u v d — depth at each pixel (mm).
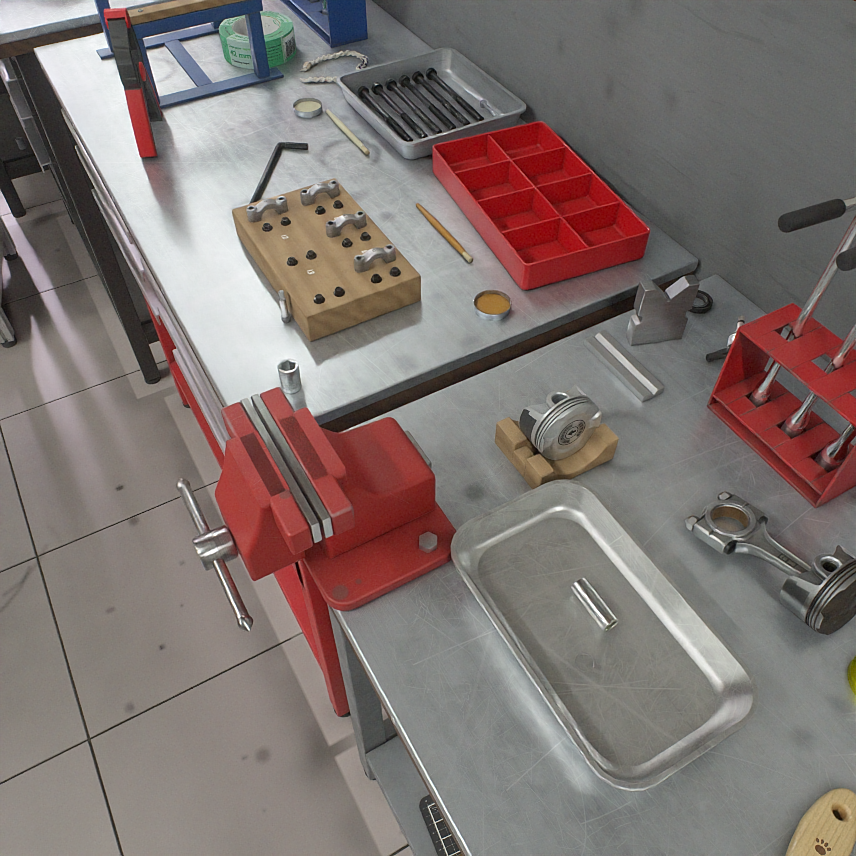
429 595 671
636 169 1008
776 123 798
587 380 833
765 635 647
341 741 1457
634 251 946
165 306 1041
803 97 760
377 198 1048
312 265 897
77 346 2133
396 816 1217
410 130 1157
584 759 549
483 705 610
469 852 545
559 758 585
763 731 597
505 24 1134
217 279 941
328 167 1096
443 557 680
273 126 1168
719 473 753
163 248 980
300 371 842
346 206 971
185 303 914
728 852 544
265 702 1504
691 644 624
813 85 746
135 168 1096
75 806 1386
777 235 851
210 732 1468
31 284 2300
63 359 2101
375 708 1165
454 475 753
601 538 688
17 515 1781
